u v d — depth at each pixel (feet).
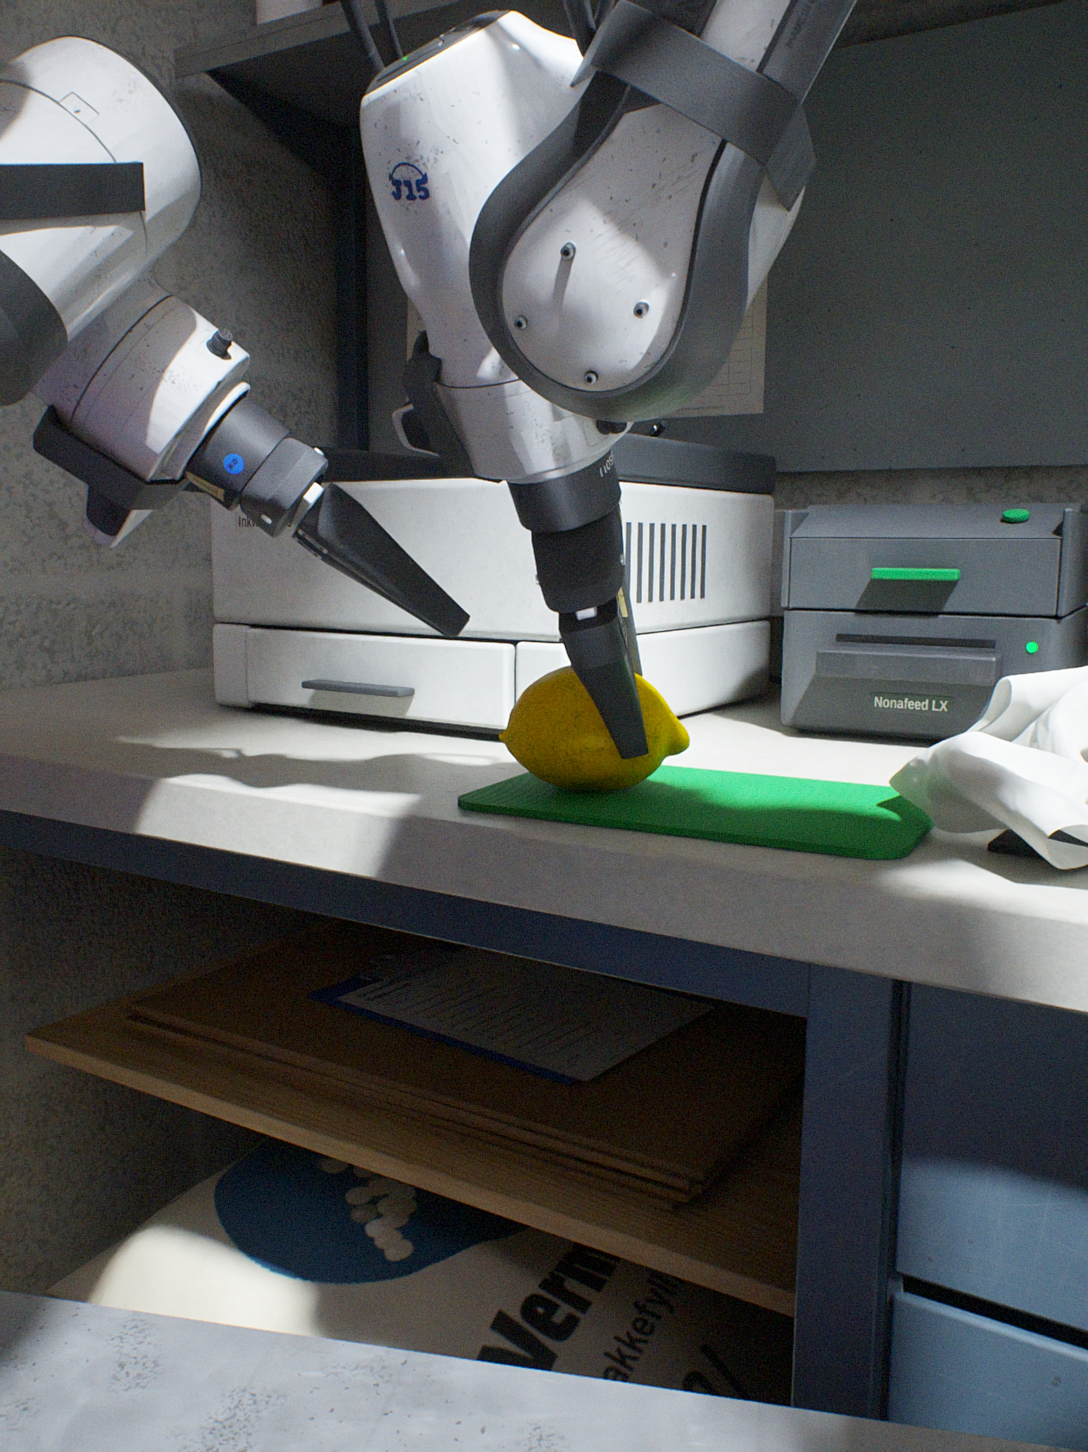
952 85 3.819
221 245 4.621
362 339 5.095
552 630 2.810
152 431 1.965
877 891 1.724
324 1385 1.310
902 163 3.924
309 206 5.000
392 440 5.112
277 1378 1.321
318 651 3.200
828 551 2.990
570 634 1.921
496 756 2.750
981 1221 1.841
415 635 3.910
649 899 1.917
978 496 3.990
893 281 3.981
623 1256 2.814
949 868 1.823
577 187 1.304
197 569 4.650
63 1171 4.349
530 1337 3.045
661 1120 3.121
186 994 3.964
